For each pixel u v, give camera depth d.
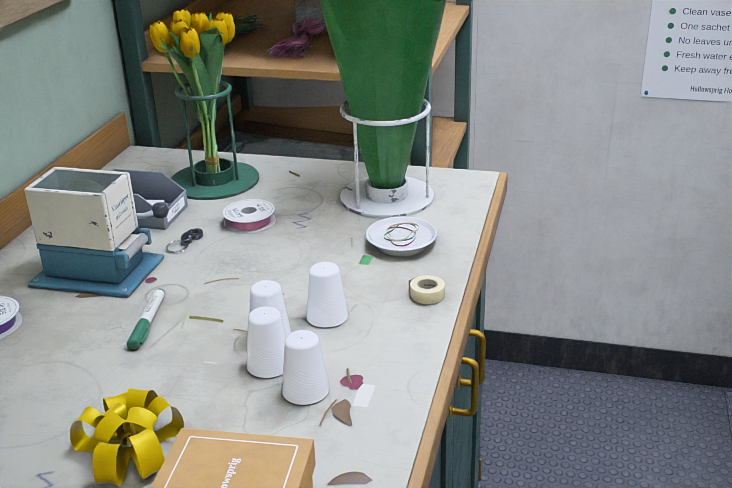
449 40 1.807
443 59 2.247
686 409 2.410
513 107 2.261
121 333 1.195
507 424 2.379
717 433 2.322
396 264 1.333
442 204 1.506
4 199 1.411
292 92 2.391
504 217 2.412
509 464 2.245
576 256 2.414
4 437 1.016
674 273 2.368
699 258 2.330
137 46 1.709
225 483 0.799
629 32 2.107
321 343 1.160
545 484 2.180
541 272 2.463
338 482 0.934
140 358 1.143
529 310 2.529
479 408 1.838
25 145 1.464
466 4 2.034
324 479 0.941
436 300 1.232
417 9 1.308
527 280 2.485
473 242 1.386
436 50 1.735
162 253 1.386
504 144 2.314
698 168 2.219
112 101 1.717
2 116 1.400
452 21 1.918
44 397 1.078
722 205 2.249
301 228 1.445
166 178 1.511
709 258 2.324
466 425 1.697
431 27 1.342
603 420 2.381
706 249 2.314
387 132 1.430
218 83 1.534
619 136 2.230
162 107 1.919
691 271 2.353
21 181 1.462
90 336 1.191
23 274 1.342
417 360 1.121
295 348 1.022
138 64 1.726
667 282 2.385
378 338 1.166
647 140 2.217
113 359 1.143
